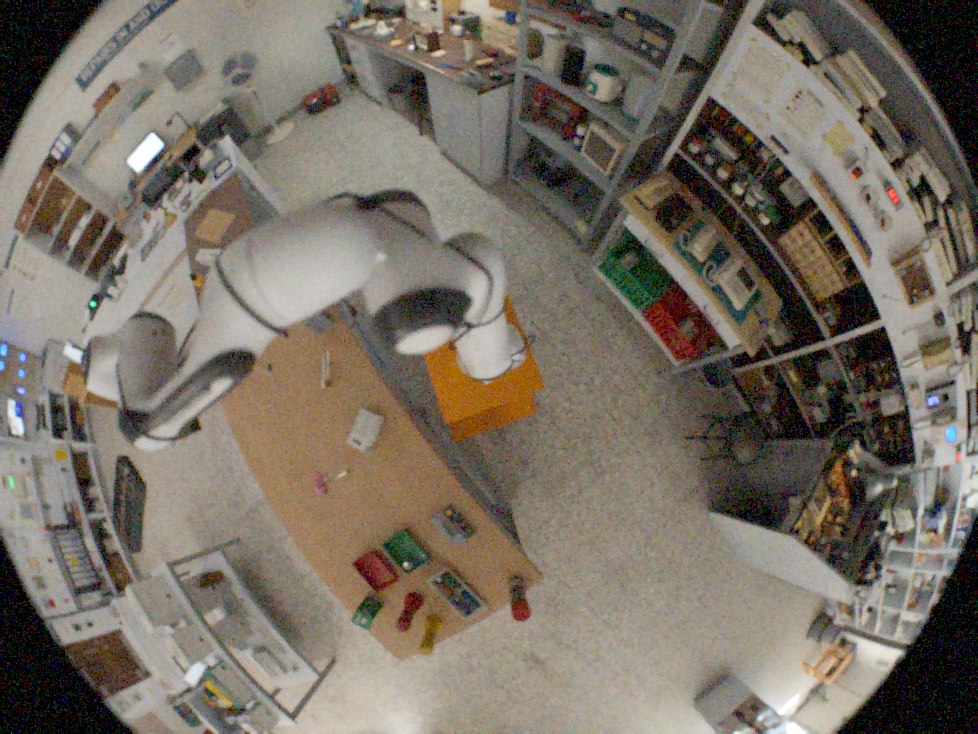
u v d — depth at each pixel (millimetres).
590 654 1401
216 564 1307
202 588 1115
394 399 958
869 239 484
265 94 2086
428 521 870
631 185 1777
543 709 1262
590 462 1736
